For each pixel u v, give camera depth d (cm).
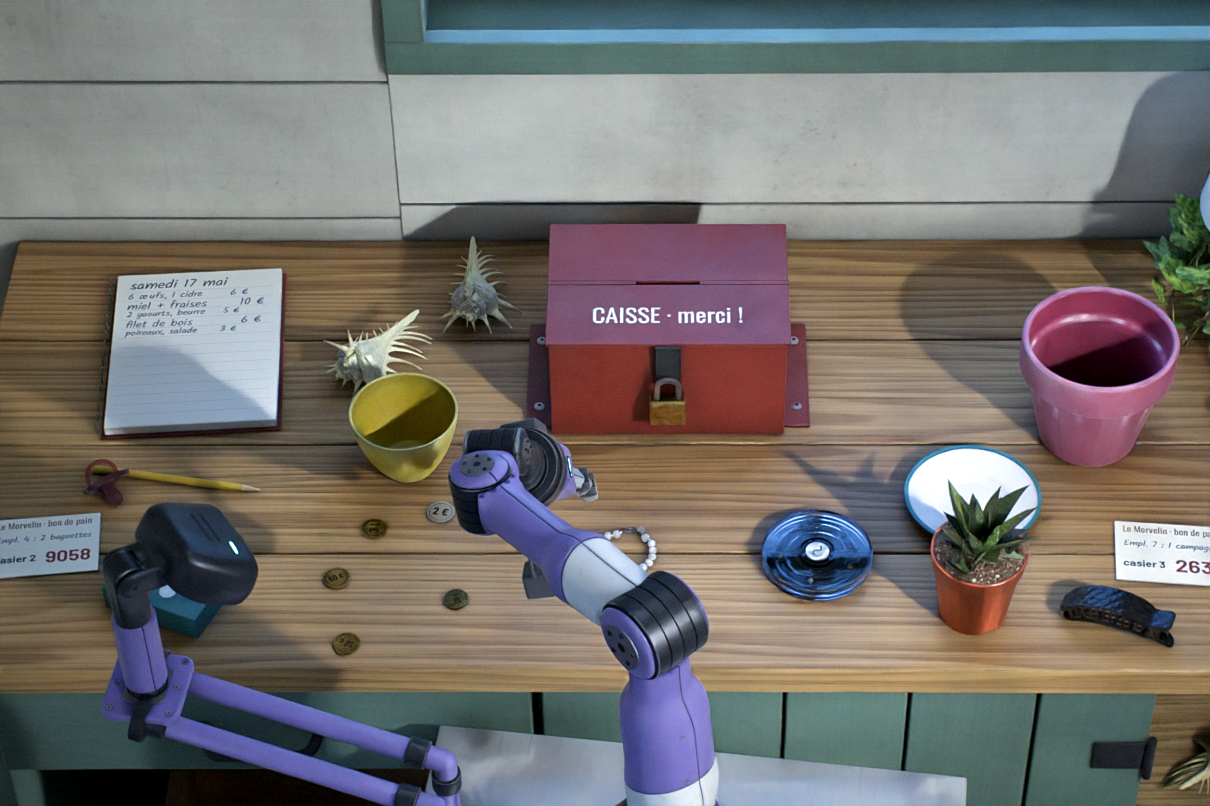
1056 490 262.5
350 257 286.2
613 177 282.0
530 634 251.1
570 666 248.5
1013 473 262.2
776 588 254.5
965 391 271.7
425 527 260.2
